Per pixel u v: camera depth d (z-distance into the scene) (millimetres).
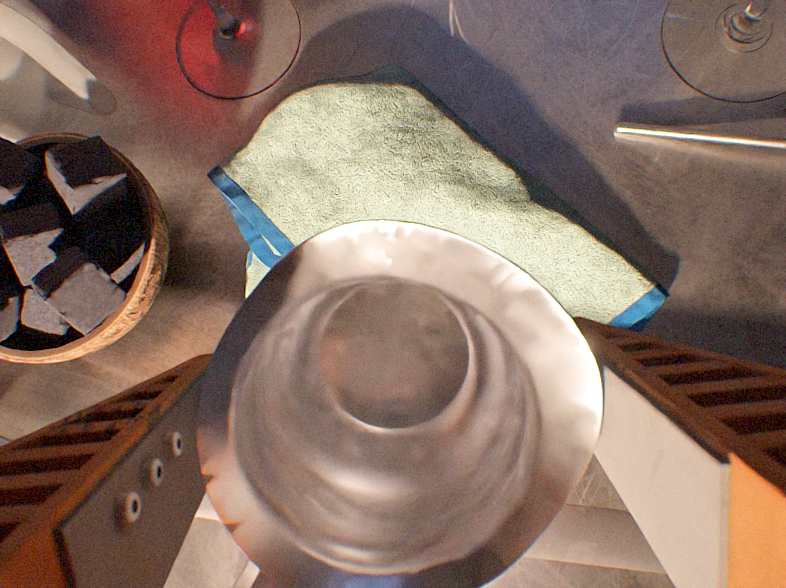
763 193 309
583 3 337
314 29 356
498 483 130
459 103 337
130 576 81
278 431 151
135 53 368
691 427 74
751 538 63
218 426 112
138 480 86
